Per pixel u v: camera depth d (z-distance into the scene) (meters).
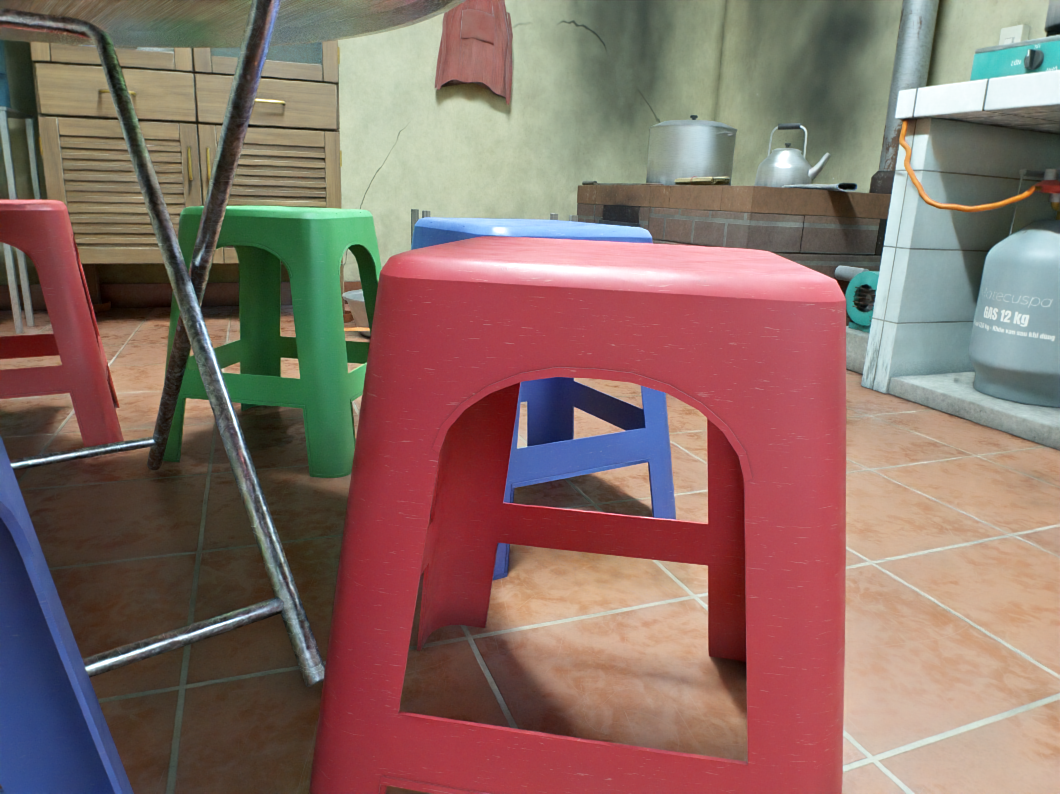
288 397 1.245
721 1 3.427
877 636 0.848
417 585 0.435
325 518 1.101
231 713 0.681
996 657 0.812
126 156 2.347
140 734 0.647
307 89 2.484
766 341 0.382
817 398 0.385
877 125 2.654
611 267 0.399
